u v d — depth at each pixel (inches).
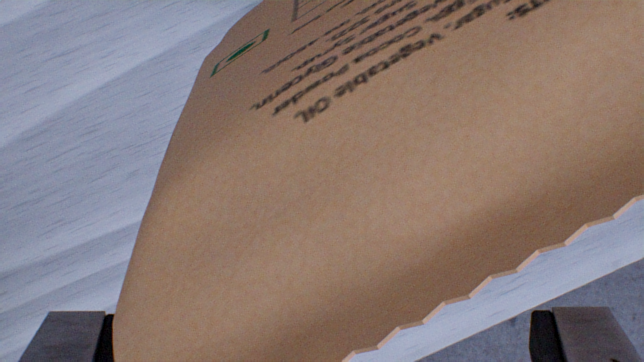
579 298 51.57
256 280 4.56
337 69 5.06
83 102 20.57
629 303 51.54
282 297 4.49
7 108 20.55
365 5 5.64
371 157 4.61
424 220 4.38
